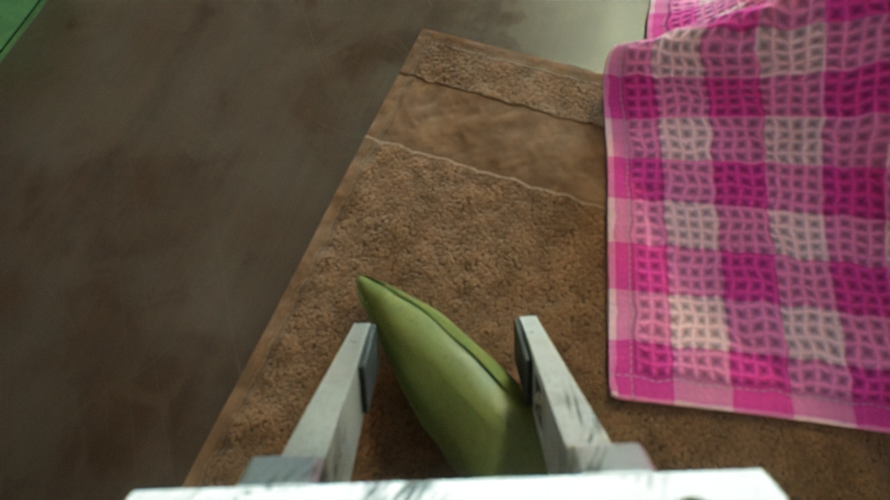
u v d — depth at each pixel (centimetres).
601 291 23.1
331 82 28.8
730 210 23.8
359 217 25.2
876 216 22.0
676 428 20.8
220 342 23.8
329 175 26.6
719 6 26.4
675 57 23.2
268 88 28.9
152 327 24.2
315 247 24.8
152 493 10.6
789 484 19.9
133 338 24.1
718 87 23.2
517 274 23.6
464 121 26.9
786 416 20.5
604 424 21.0
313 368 22.7
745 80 22.3
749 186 24.1
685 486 10.1
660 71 24.1
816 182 22.9
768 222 23.4
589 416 14.0
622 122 25.8
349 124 27.7
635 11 29.3
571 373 21.9
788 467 20.1
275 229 25.7
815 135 22.3
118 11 31.8
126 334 24.2
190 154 27.6
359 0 30.9
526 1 30.1
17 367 23.9
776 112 22.8
